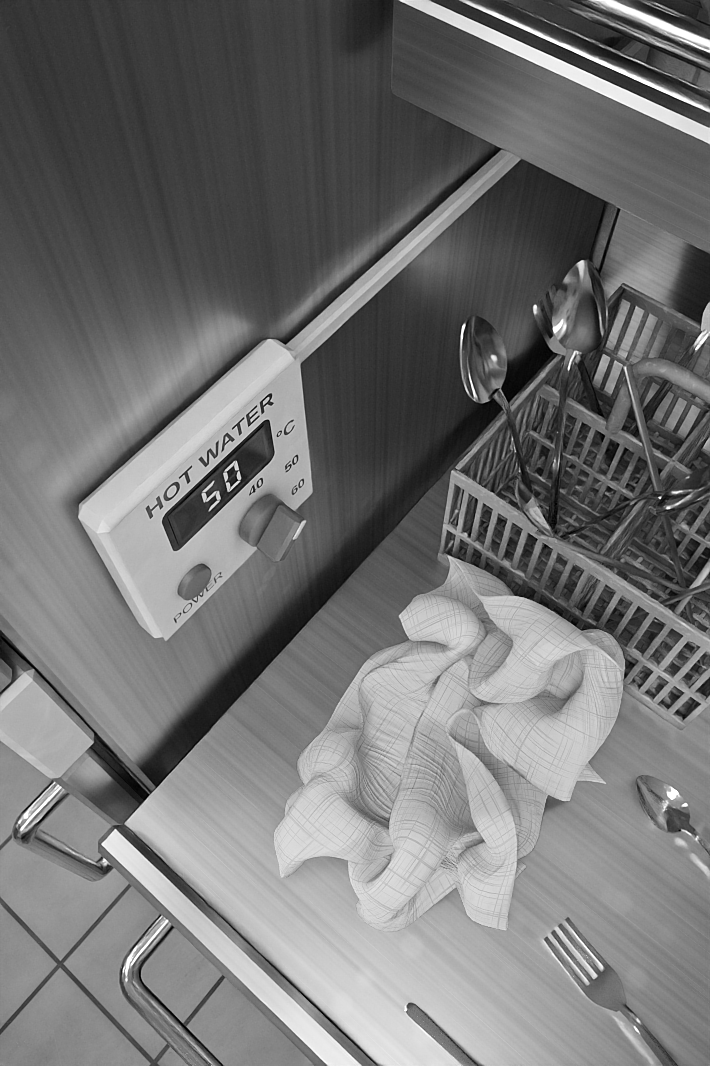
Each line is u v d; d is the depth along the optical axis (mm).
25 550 354
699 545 676
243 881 569
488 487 671
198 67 282
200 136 300
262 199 346
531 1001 534
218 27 279
